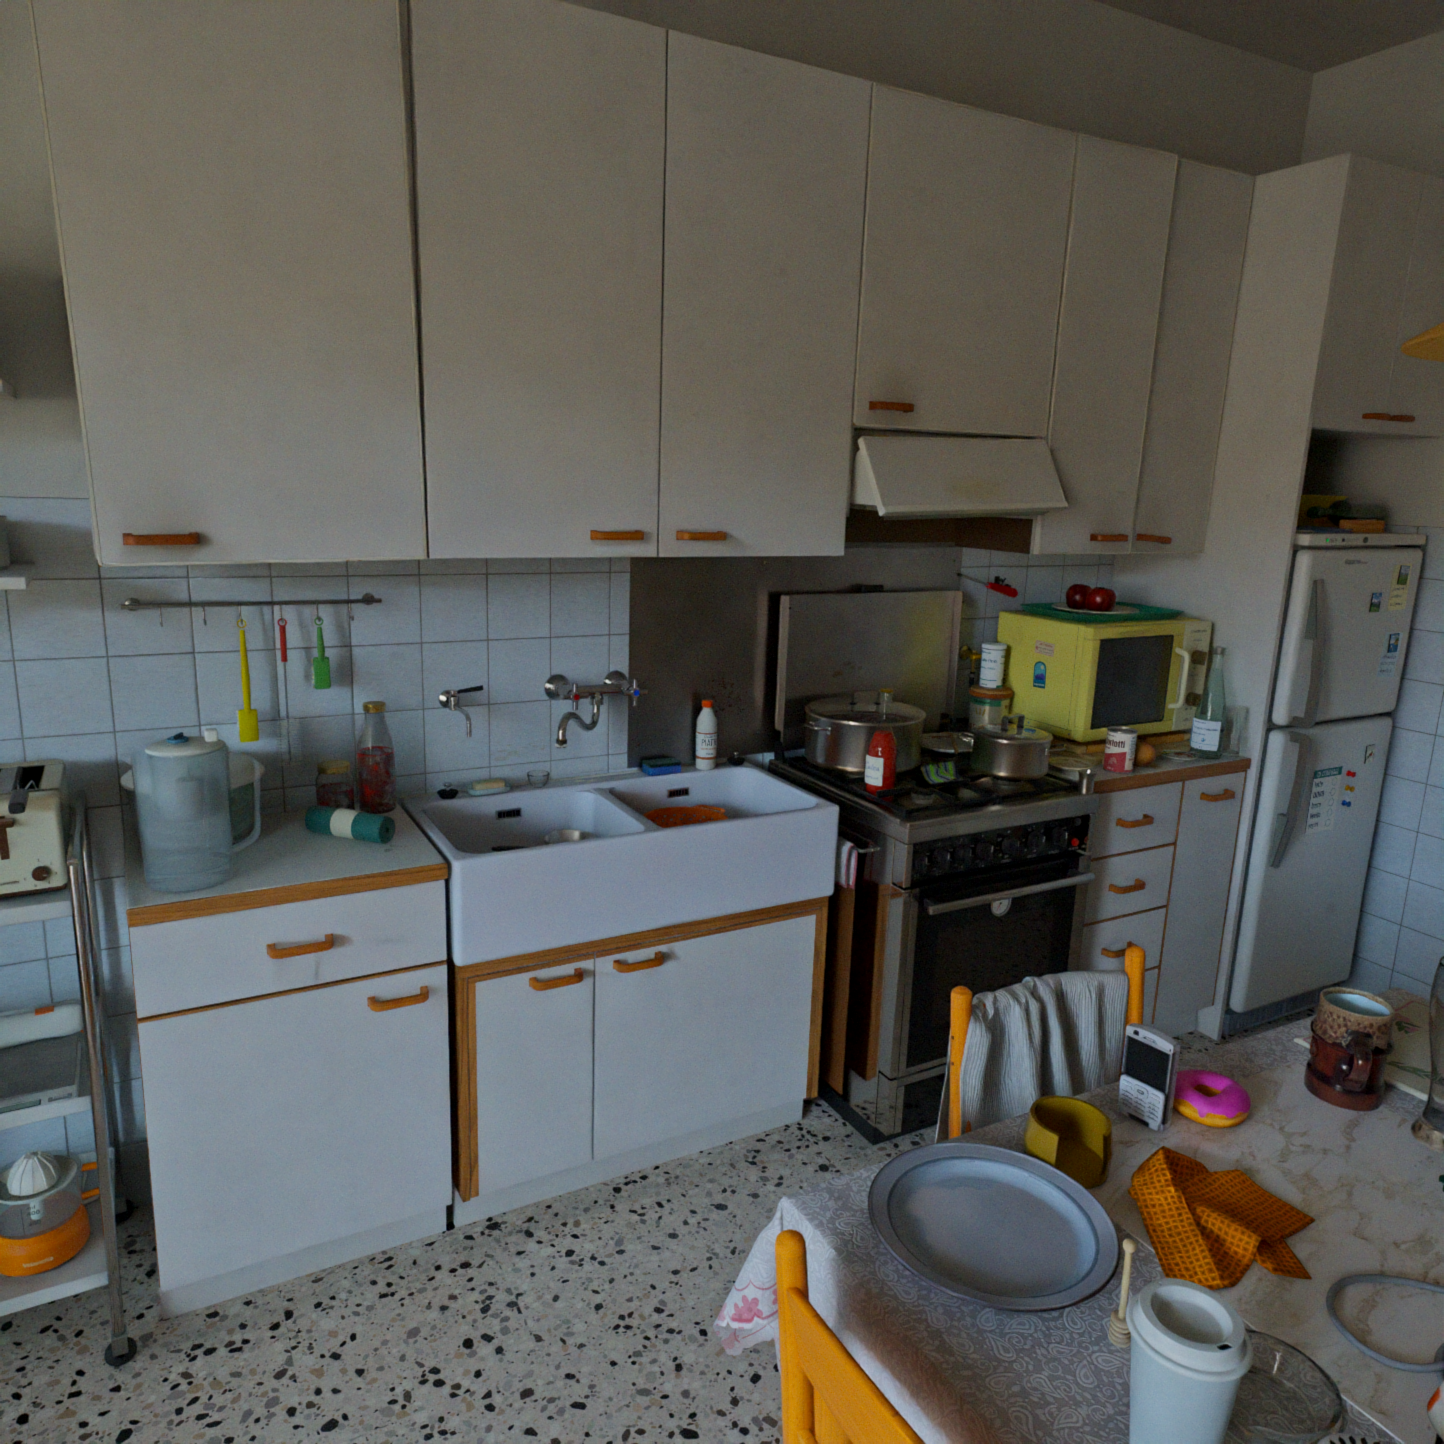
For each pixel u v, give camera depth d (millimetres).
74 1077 1870
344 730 2318
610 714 2620
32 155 1871
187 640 2135
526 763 2541
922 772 2676
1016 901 2565
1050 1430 942
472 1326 2022
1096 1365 1014
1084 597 3008
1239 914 3106
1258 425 2899
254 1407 1840
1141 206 2666
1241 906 3099
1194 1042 3149
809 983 2540
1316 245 2729
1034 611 3019
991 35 2753
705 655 2712
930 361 2471
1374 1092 1437
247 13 1703
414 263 1912
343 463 1905
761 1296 1231
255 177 1752
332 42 1766
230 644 2174
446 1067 2126
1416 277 2869
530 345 2021
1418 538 3067
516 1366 1936
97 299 1684
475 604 2400
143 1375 1898
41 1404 1838
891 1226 1150
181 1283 1960
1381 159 3187
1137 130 3050
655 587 2605
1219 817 2981
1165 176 2678
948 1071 1623
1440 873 3184
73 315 1673
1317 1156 1341
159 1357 1936
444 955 2074
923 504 2420
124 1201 2255
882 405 2392
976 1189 1238
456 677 2413
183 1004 1859
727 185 2145
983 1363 1009
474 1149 2194
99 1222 2040
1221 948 3124
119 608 2066
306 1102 2002
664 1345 1991
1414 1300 1109
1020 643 3017
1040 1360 1017
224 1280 2060
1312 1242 1188
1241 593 2980
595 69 1976
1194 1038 3172
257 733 2173
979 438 2573
